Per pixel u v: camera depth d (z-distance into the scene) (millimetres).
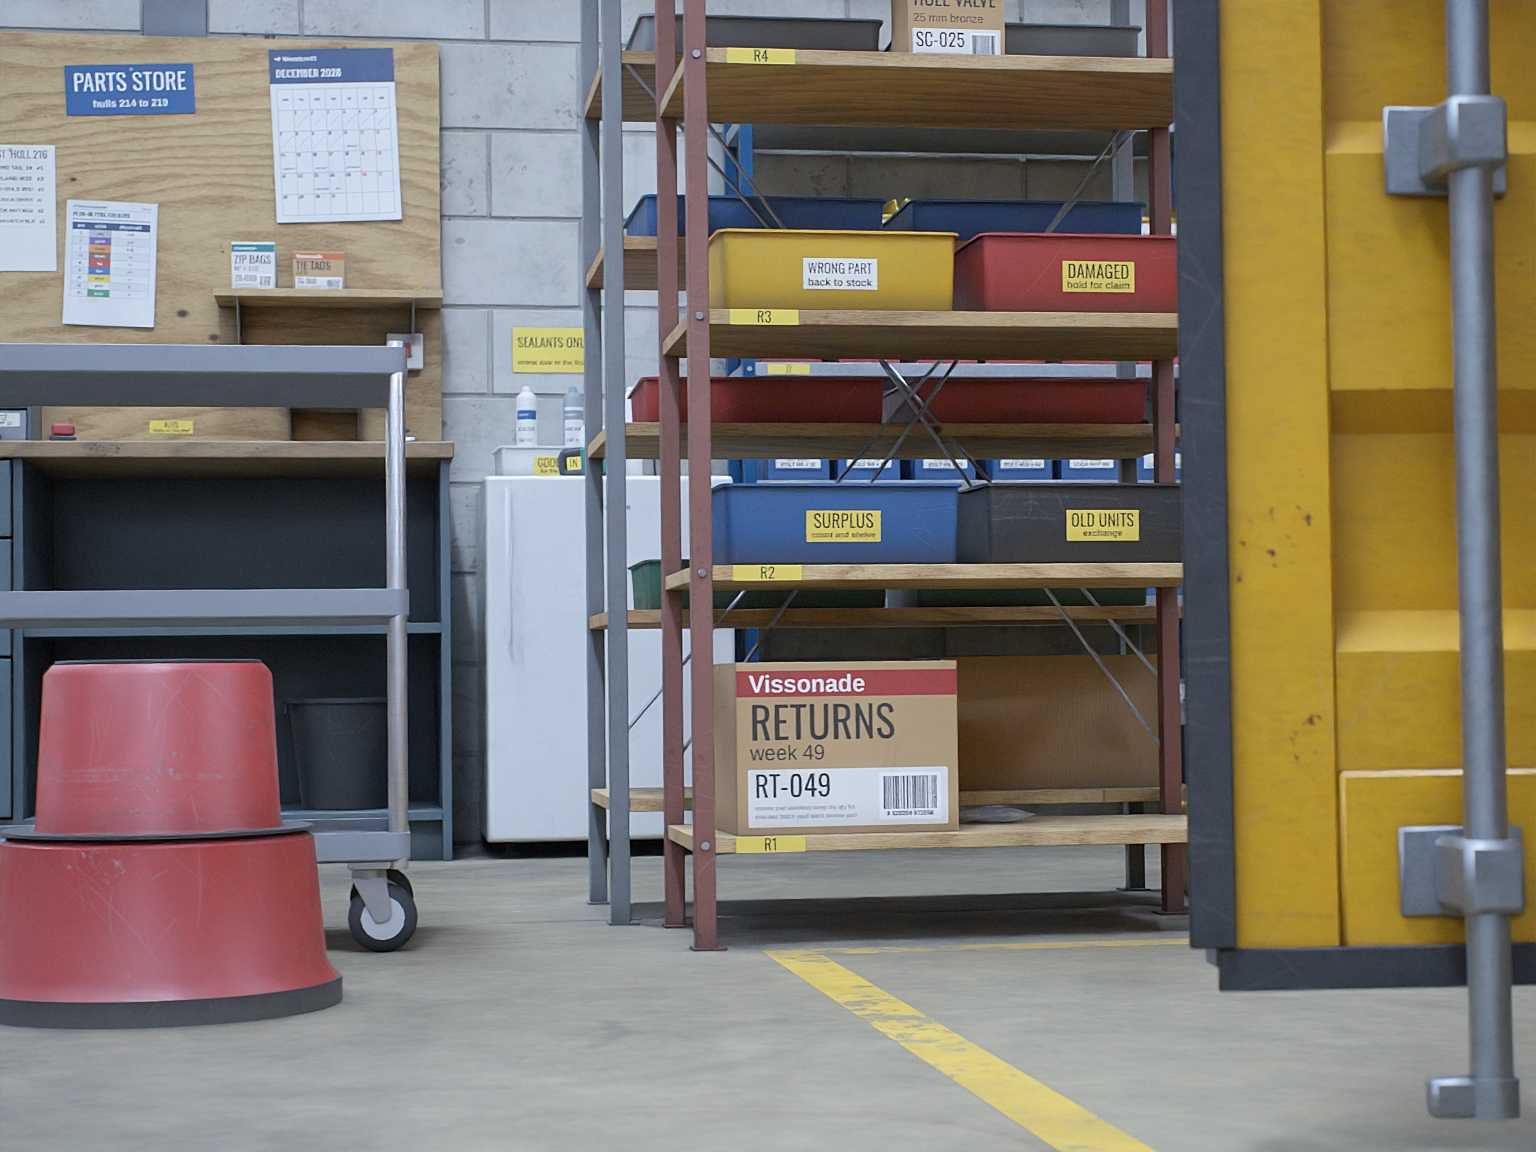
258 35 6328
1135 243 3883
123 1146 2179
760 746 3768
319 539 6254
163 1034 2886
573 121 6433
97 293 6207
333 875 5312
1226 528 2061
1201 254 2068
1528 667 2091
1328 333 2088
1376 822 2071
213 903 2998
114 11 6274
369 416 6296
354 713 5786
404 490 3756
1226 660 2056
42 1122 2307
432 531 6296
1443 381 2095
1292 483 2077
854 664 3799
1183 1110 2291
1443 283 2098
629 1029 2875
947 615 4232
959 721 4294
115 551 6181
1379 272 2094
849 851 5859
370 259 6312
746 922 4147
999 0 3953
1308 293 2084
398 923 3743
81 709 3047
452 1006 3104
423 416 6316
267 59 6294
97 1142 2200
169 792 3030
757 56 3778
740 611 4181
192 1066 2637
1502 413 2116
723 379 4290
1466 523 2016
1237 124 2085
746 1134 2196
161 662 3054
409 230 6330
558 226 6417
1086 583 4028
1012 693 4305
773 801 3768
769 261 3795
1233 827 2052
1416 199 2099
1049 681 4313
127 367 3696
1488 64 2031
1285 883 2063
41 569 5916
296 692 6231
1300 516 2076
